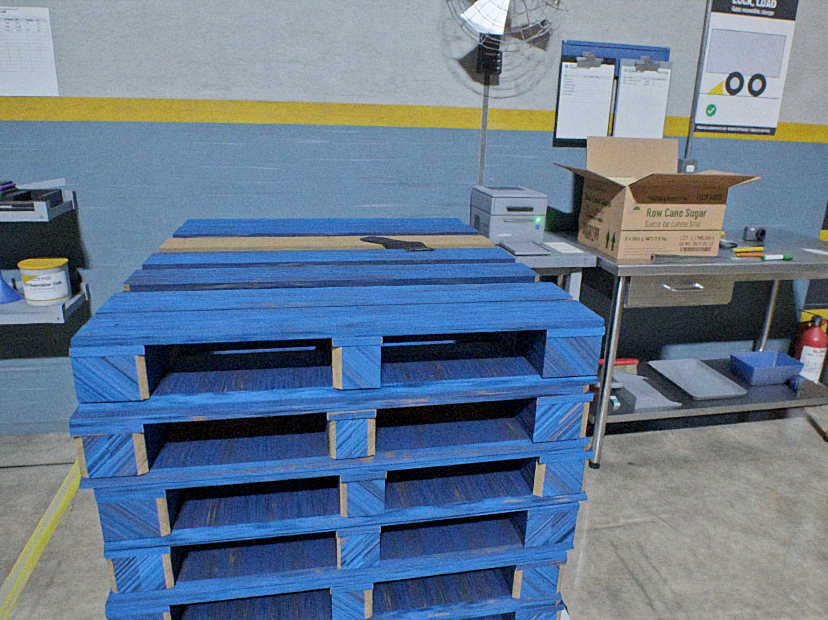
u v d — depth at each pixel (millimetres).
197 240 1827
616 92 2393
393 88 2220
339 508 1274
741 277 2132
